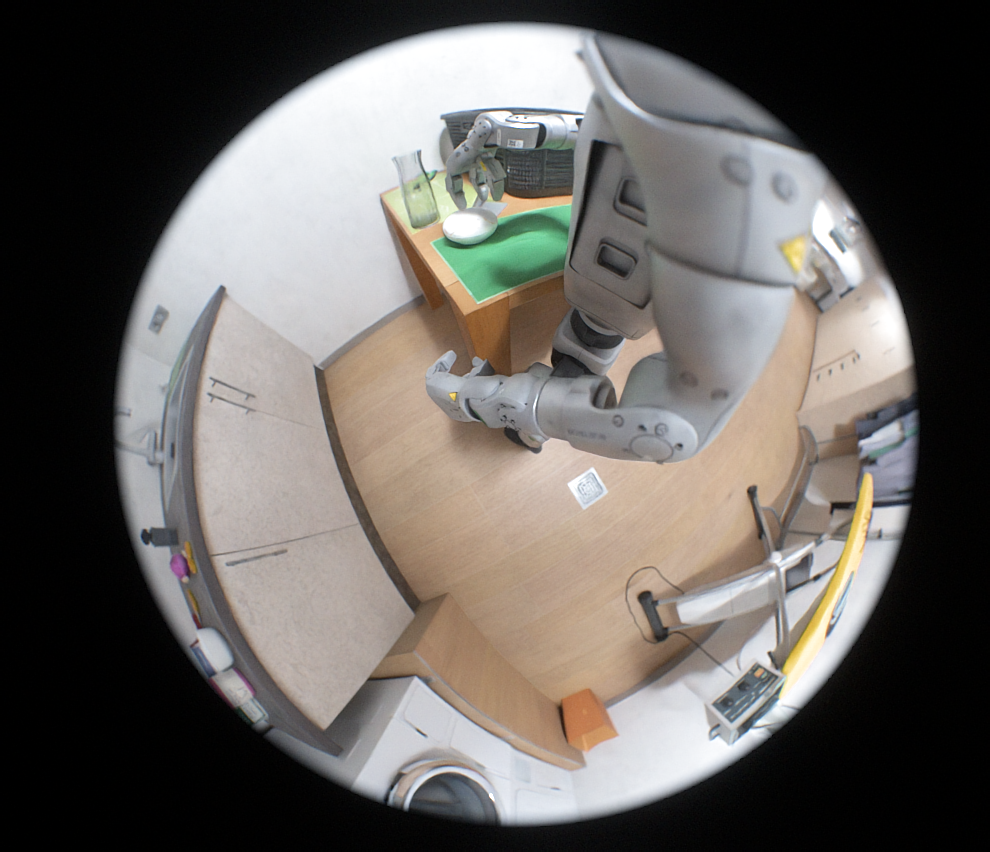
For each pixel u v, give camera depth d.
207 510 0.180
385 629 0.533
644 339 1.204
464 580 0.915
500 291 0.351
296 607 0.298
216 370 0.306
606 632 0.839
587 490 1.051
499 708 0.445
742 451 1.055
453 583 0.910
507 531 0.973
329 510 0.680
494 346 0.481
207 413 0.255
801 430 1.091
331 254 0.620
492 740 0.288
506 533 0.971
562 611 0.879
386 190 0.516
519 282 0.356
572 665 0.787
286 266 0.499
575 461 1.046
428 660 0.457
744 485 1.005
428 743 0.170
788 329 1.383
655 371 0.128
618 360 1.166
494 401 0.232
